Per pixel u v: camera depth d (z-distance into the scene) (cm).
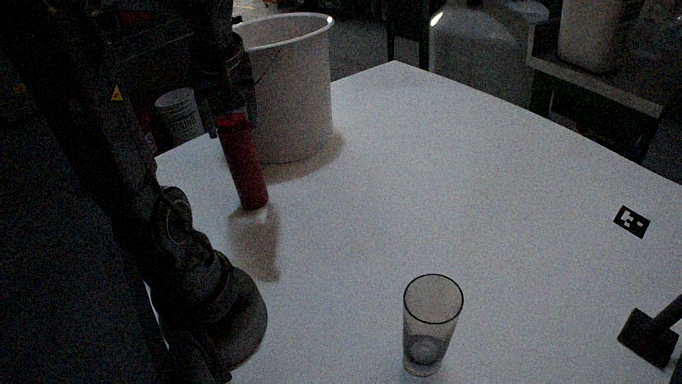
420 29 148.1
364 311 46.8
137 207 28.3
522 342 39.8
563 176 63.4
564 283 45.3
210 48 38.7
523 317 42.5
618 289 42.4
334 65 342.4
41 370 115.7
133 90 229.5
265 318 45.8
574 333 39.0
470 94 93.4
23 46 18.1
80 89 20.5
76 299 145.6
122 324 134.5
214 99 273.4
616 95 70.9
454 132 78.9
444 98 92.5
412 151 74.6
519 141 74.0
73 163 25.5
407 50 361.7
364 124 85.3
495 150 72.1
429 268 51.1
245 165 59.0
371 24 461.1
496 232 54.8
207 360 31.8
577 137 73.4
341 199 65.0
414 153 73.9
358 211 62.1
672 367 32.9
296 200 66.1
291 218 62.4
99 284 153.1
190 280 34.9
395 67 112.9
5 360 120.3
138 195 28.1
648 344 34.3
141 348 125.3
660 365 32.8
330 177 70.4
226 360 40.3
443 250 53.4
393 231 57.6
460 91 95.3
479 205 60.0
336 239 57.6
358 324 45.3
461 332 42.5
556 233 52.8
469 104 88.9
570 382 34.1
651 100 64.6
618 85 71.3
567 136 74.0
